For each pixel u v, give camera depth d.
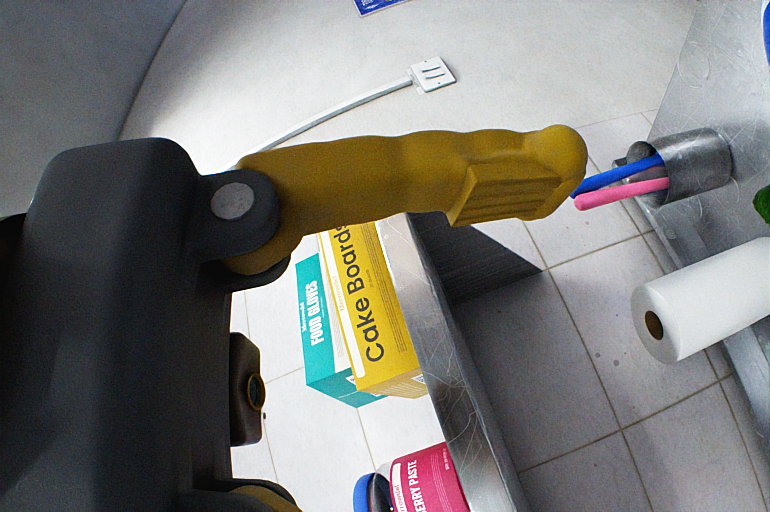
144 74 1.213
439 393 0.237
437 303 0.254
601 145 0.643
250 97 0.877
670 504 0.462
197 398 0.055
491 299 0.584
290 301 0.637
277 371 0.602
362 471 0.536
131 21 1.067
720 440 0.474
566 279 0.576
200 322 0.059
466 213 0.090
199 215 0.053
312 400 0.578
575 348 0.545
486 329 0.571
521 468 0.508
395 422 0.551
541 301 0.572
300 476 0.546
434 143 0.078
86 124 0.844
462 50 0.786
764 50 0.249
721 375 0.500
